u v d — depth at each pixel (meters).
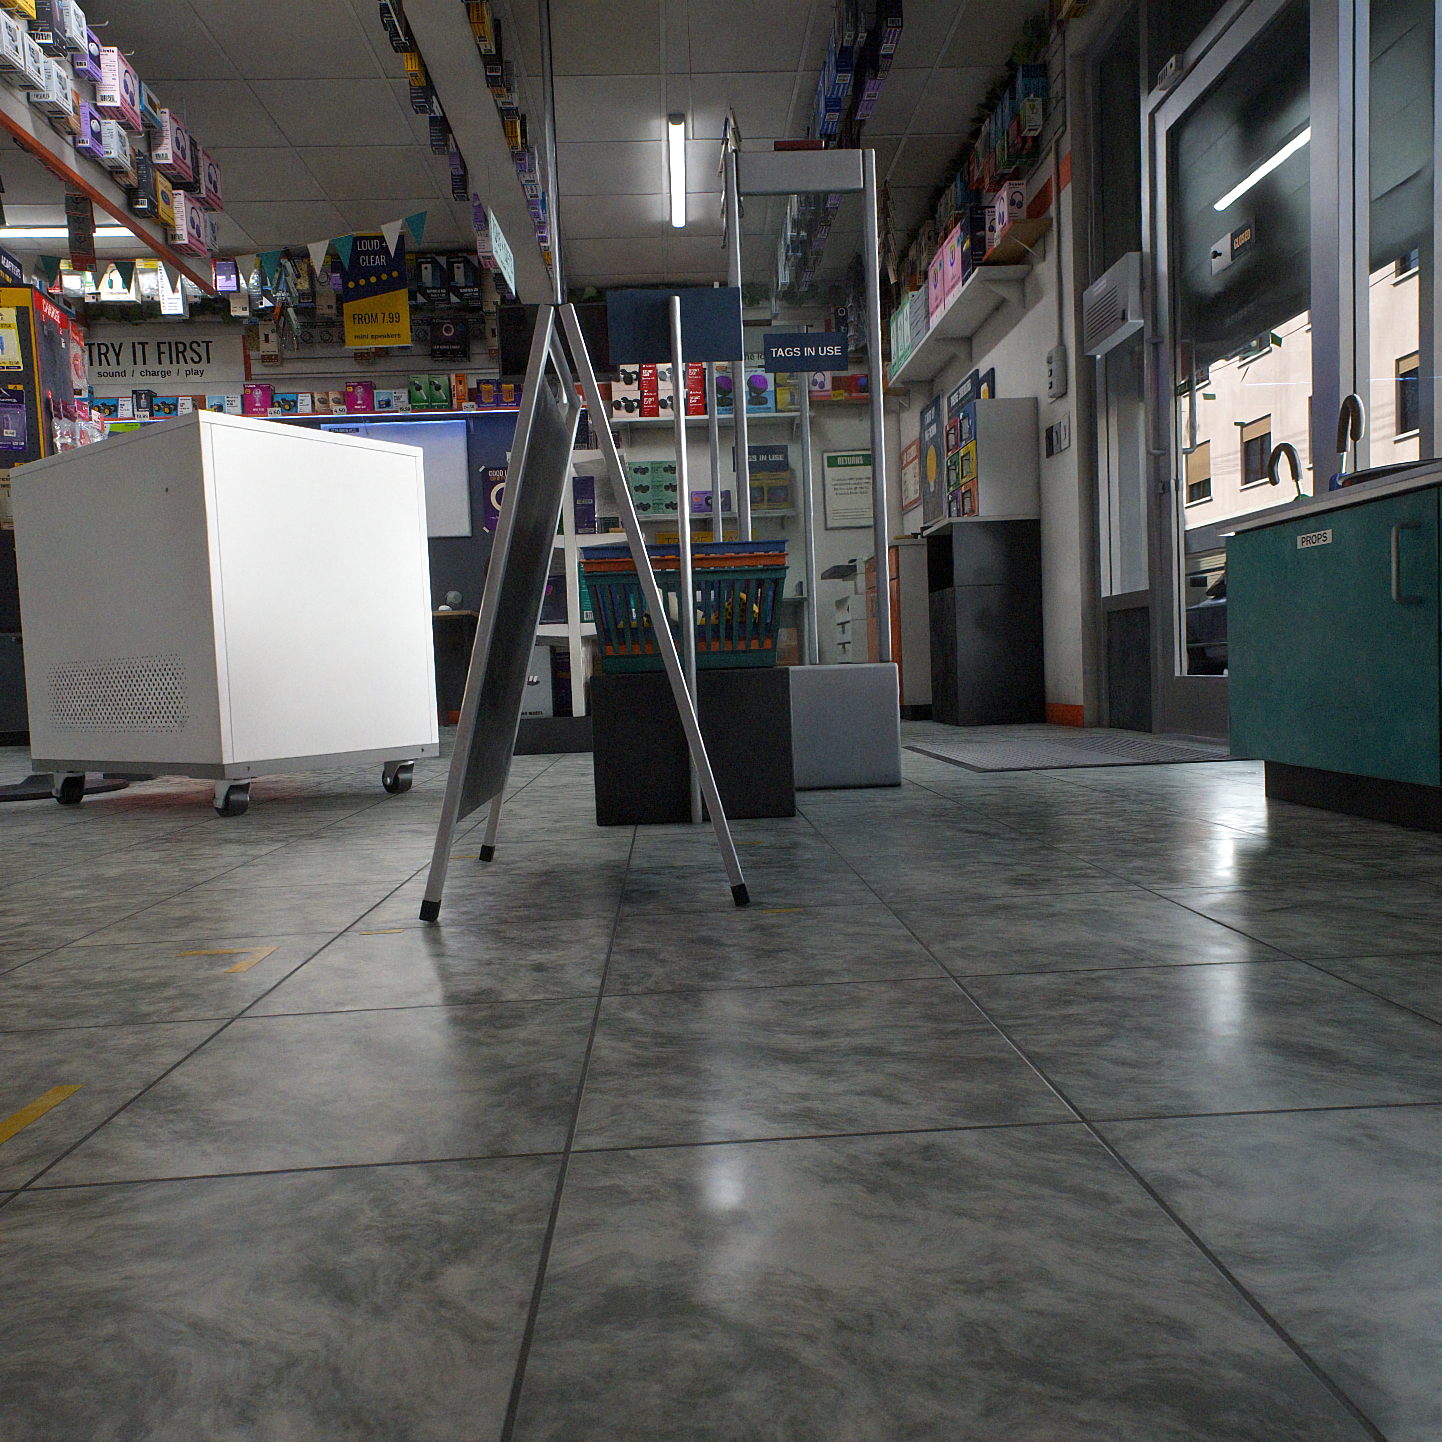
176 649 2.607
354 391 7.302
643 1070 0.842
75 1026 1.023
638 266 7.104
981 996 0.990
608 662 2.208
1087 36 4.210
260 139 5.288
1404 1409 0.443
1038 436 4.847
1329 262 2.833
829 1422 0.446
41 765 3.058
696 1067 0.843
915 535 5.753
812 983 1.051
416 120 5.161
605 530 4.856
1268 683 2.071
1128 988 0.996
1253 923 1.212
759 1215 0.613
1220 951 1.105
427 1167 0.692
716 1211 0.620
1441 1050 0.820
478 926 1.354
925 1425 0.442
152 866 1.937
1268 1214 0.594
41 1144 0.758
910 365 6.301
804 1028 0.923
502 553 1.368
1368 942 1.118
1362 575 1.782
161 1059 0.919
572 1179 0.667
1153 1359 0.478
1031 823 1.991
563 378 1.606
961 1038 0.883
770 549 2.188
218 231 6.322
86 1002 1.101
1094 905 1.327
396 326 6.183
